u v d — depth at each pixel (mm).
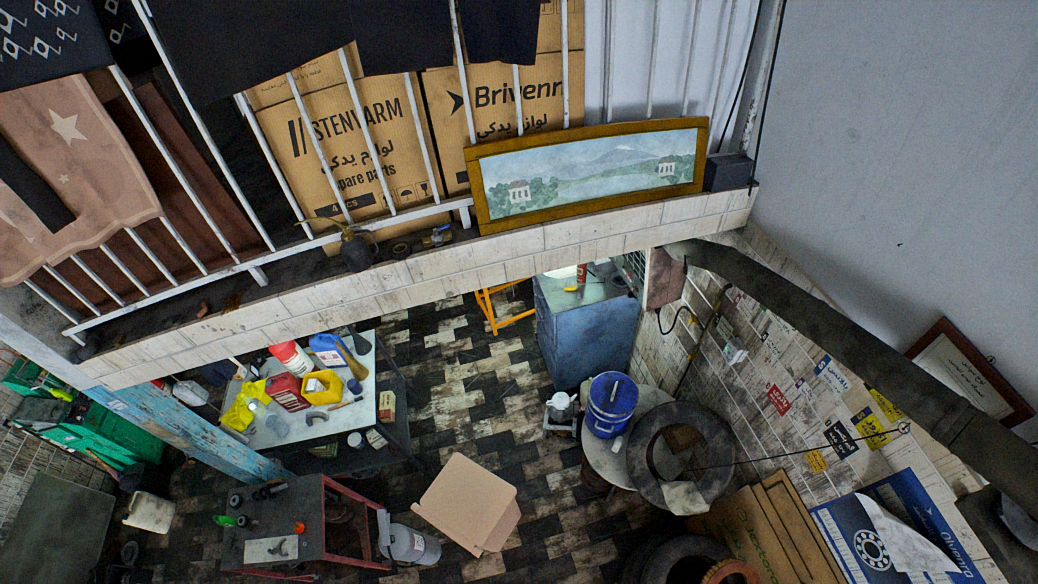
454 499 1785
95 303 793
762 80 903
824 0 659
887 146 660
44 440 1610
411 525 2260
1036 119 344
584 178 987
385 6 547
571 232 1055
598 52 840
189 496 2280
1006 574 431
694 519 2034
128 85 466
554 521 2264
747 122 1020
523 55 679
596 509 2301
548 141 881
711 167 1059
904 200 658
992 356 504
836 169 830
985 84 406
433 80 748
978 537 504
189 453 1275
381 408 2451
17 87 324
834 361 976
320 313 981
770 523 1355
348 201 891
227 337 918
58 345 706
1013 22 323
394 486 2454
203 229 801
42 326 661
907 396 615
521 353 3228
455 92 784
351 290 961
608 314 2261
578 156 942
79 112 422
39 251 517
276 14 487
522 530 2232
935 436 550
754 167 1067
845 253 878
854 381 905
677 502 1551
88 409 1833
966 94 446
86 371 782
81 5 320
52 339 688
